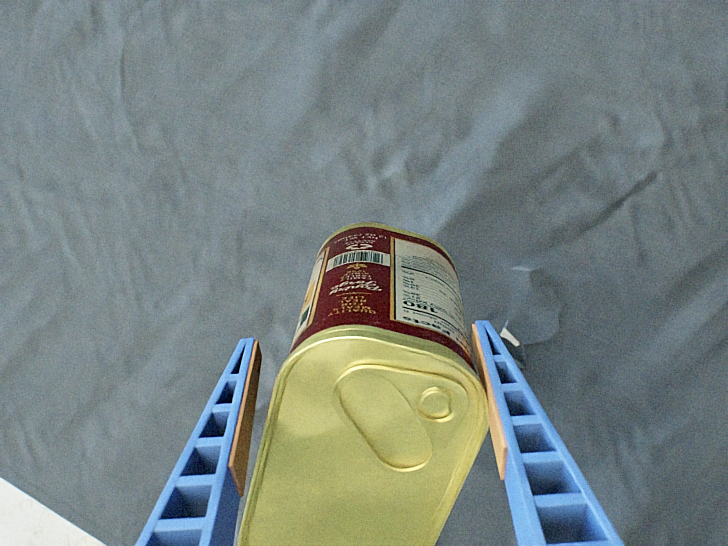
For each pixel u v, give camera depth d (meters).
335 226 0.469
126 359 0.501
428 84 0.456
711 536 0.422
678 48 0.424
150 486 0.498
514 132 0.437
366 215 0.465
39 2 0.515
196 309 0.487
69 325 0.511
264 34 0.479
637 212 0.430
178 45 0.492
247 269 0.482
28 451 0.519
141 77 0.498
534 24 0.442
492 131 0.443
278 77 0.477
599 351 0.435
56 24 0.512
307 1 0.472
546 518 0.125
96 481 0.507
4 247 0.522
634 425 0.431
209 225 0.488
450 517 0.455
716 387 0.421
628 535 0.427
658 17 0.427
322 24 0.468
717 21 0.420
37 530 0.519
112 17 0.502
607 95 0.433
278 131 0.473
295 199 0.475
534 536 0.117
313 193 0.472
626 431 0.432
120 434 0.503
